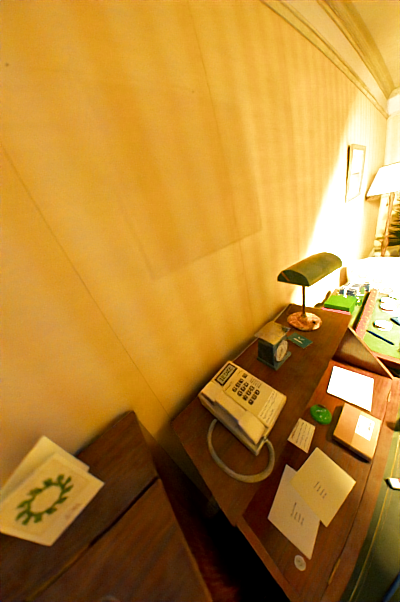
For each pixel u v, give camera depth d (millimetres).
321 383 700
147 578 181
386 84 1640
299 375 510
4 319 266
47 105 245
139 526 227
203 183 449
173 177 395
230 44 414
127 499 260
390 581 268
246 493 322
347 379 671
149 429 497
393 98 1919
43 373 313
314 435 554
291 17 525
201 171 438
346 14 756
